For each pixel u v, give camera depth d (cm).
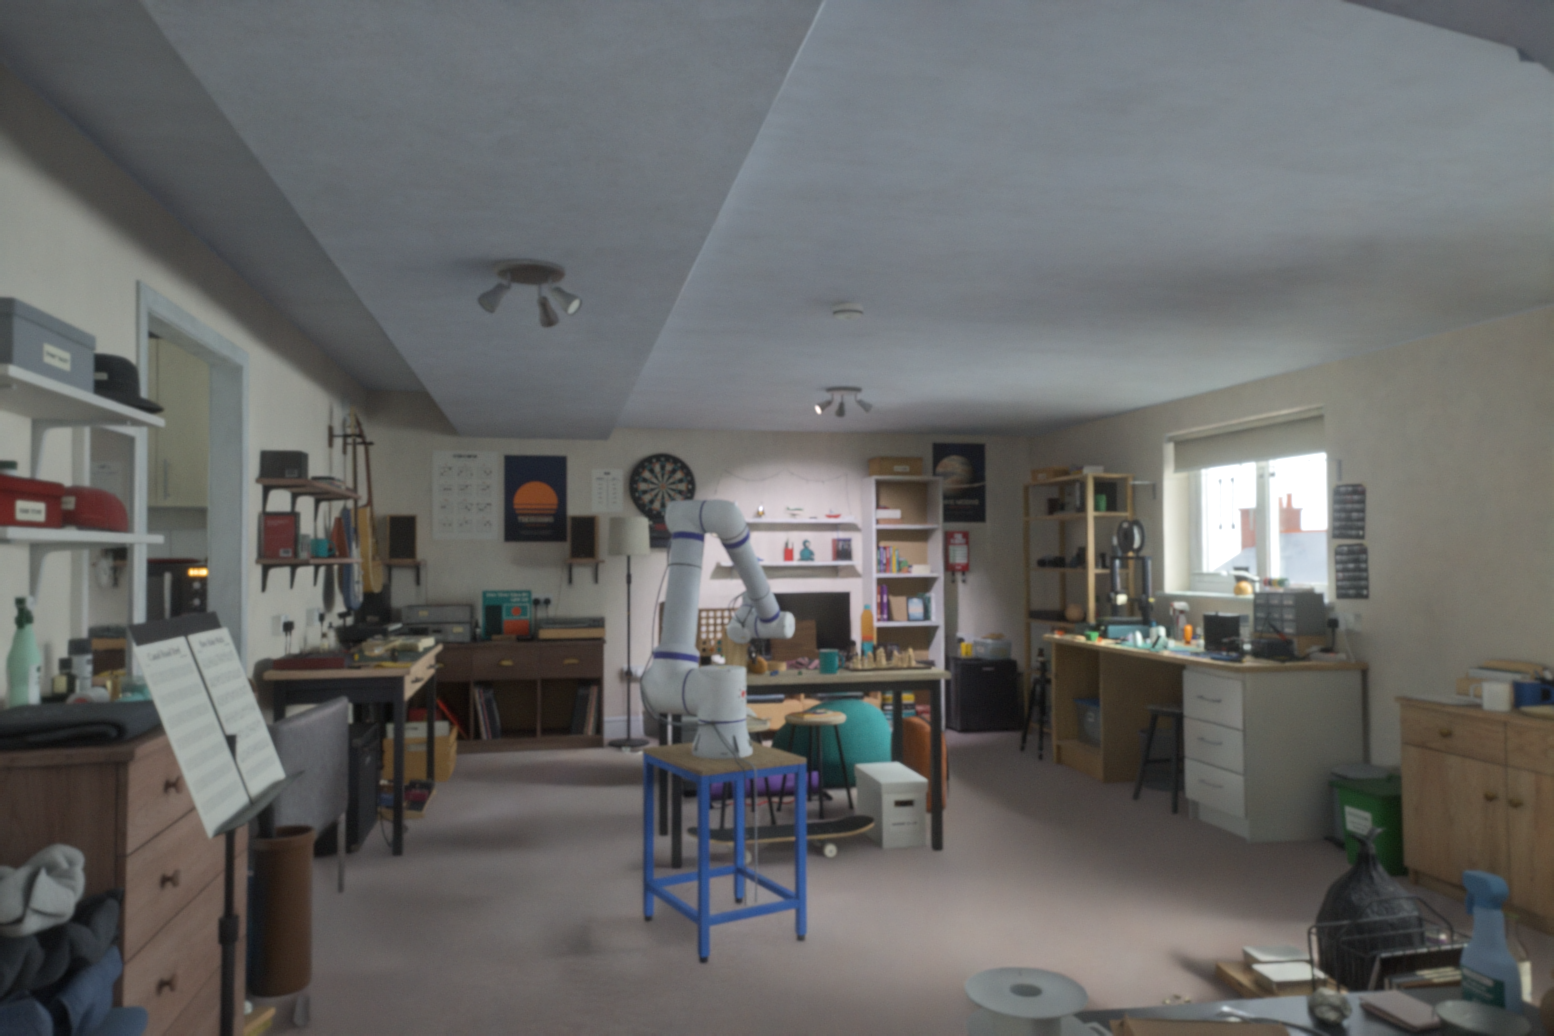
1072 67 193.6
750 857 421.1
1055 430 749.2
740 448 741.8
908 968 314.8
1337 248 310.0
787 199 263.2
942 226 285.4
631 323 361.4
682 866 418.5
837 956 324.5
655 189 230.1
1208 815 484.5
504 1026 278.3
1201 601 582.5
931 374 517.9
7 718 194.8
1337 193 262.9
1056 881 398.1
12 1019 154.5
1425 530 435.7
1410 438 443.2
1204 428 590.1
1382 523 457.6
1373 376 462.8
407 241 267.6
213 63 172.4
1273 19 177.5
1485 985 176.8
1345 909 297.9
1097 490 658.0
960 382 542.4
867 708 566.5
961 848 442.2
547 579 711.0
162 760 207.1
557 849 444.1
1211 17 176.5
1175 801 501.4
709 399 596.4
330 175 221.8
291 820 334.0
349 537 560.5
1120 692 571.4
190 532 468.3
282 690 428.2
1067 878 401.8
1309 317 399.7
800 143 227.7
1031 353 465.7
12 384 198.0
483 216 248.1
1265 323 409.2
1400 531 448.2
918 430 749.3
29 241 246.5
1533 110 215.9
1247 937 340.9
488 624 679.7
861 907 368.9
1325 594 513.0
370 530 603.7
